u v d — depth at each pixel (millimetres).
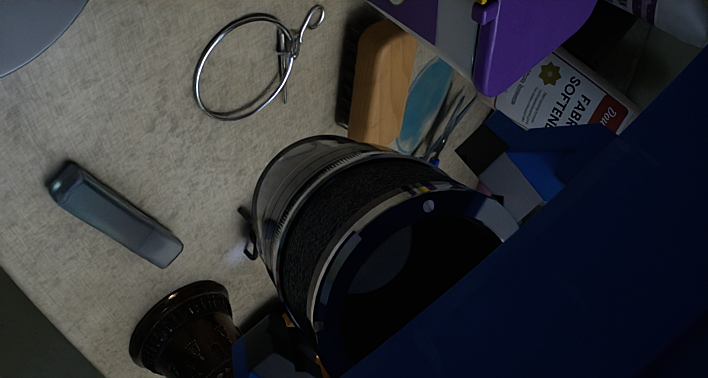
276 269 148
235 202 426
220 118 355
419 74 503
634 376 65
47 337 1149
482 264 98
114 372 440
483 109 649
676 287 68
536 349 78
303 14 358
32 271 315
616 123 511
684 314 65
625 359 67
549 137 117
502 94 578
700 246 69
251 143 399
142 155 332
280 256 147
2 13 205
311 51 385
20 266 306
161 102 319
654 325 67
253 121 387
